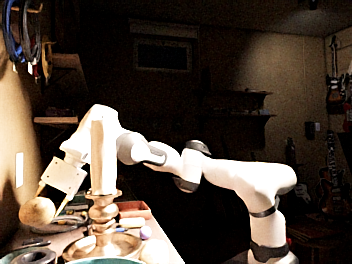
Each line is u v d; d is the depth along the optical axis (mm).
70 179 723
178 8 3004
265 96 3449
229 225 2997
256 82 3619
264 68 3669
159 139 3190
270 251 811
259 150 3567
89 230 756
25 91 990
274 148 3635
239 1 2876
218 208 2874
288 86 3763
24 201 972
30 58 697
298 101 3796
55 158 729
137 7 2962
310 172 3779
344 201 3029
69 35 2353
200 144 1081
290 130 3727
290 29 3659
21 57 744
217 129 3412
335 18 3343
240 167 956
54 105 1595
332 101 3698
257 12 3139
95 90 3015
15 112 875
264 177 805
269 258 813
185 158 1069
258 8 3041
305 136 3793
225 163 1003
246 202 833
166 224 2727
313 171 3794
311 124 3786
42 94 1274
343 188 3069
